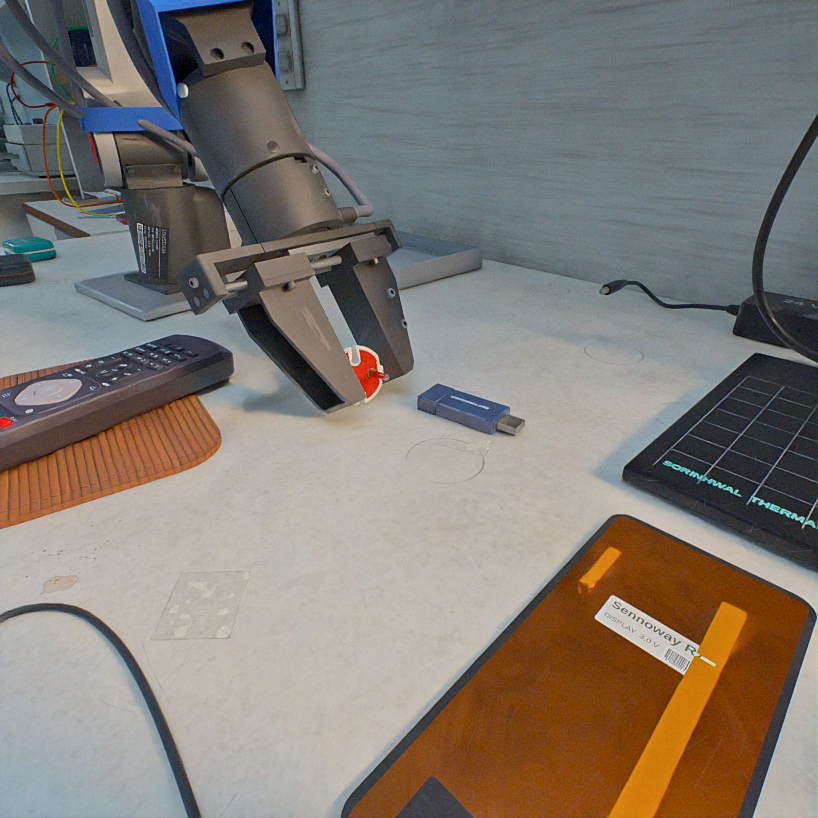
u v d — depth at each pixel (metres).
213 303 0.243
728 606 0.177
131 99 0.432
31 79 0.357
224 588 0.191
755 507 0.215
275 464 0.261
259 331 0.271
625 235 0.520
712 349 0.393
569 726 0.146
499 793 0.131
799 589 0.191
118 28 0.259
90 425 0.271
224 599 0.187
